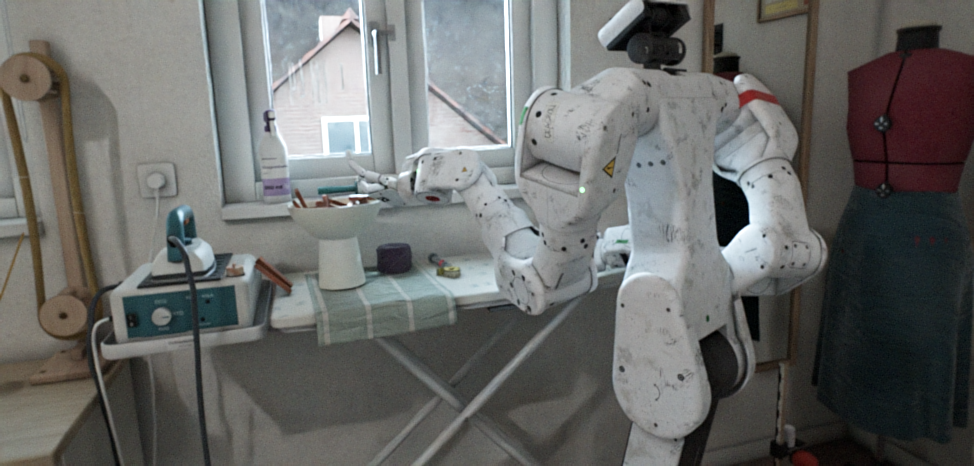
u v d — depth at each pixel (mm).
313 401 1703
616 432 2035
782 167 1013
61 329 1346
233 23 1562
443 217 1730
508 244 1033
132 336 1146
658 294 907
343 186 1646
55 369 1349
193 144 1504
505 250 1027
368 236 1674
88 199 1454
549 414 1944
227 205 1582
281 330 1245
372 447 1779
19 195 1482
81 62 1404
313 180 1687
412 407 1797
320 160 1714
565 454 1988
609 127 762
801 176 2070
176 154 1496
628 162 822
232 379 1626
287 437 1697
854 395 1762
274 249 1604
